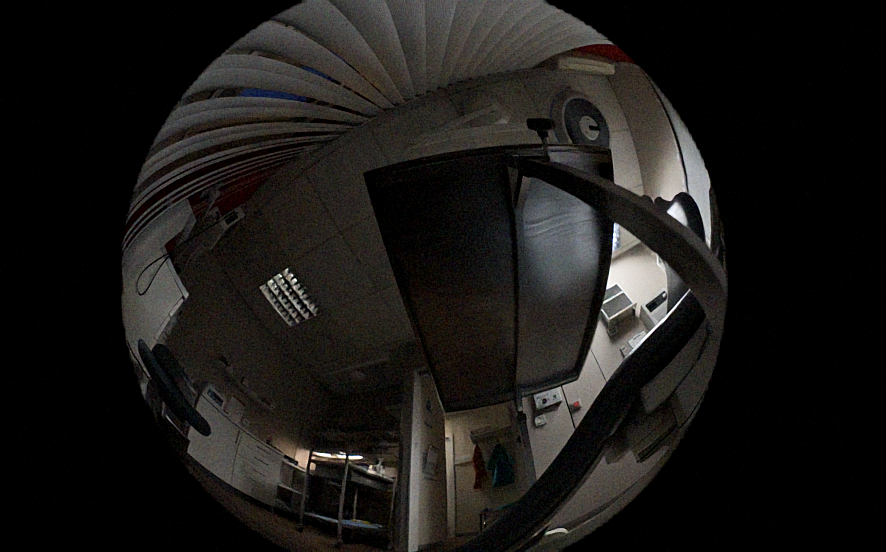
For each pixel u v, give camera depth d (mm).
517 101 1505
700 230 247
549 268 663
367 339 2826
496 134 1691
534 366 891
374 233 2167
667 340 218
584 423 252
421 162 526
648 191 1653
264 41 135
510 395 955
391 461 2272
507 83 1417
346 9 171
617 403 231
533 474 595
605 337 1631
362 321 2685
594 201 200
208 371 1630
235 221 1095
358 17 228
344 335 2807
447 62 824
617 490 498
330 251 2254
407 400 2165
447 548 884
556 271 667
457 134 1383
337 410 3305
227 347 2057
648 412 187
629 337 1459
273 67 261
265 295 2538
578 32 257
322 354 3011
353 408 3232
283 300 2609
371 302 2550
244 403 1925
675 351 224
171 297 523
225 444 1066
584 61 821
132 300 241
